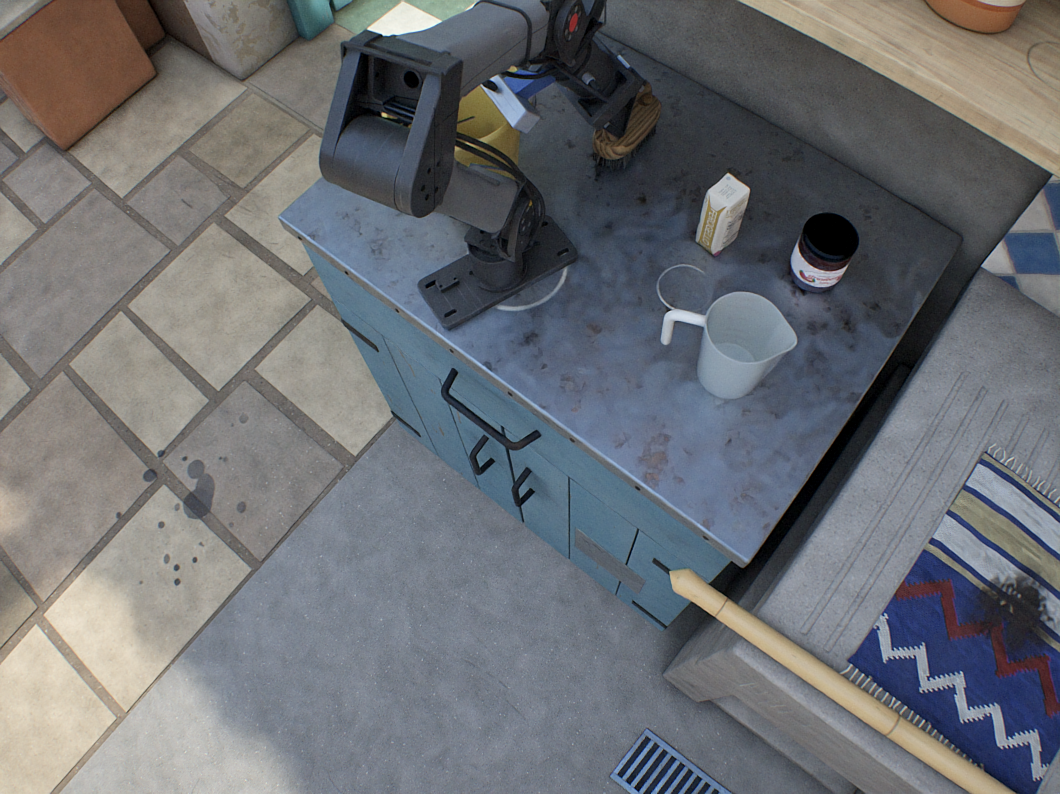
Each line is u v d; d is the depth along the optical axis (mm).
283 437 1779
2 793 1461
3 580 1656
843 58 876
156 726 1520
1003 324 917
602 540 1211
